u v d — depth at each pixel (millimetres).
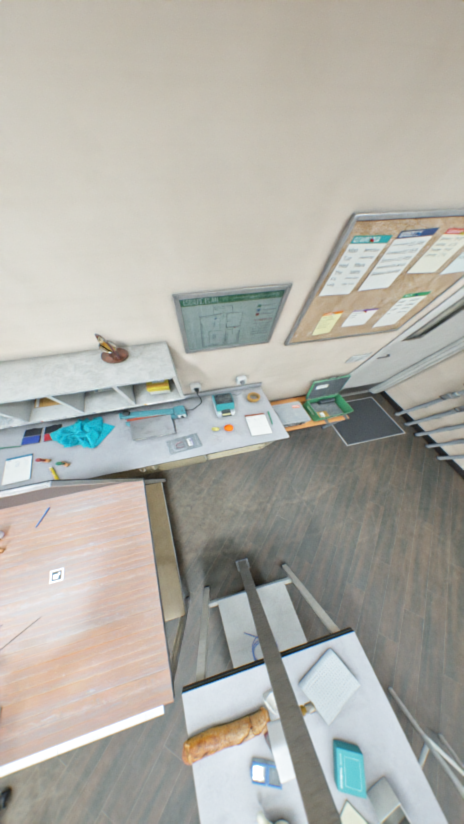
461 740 1162
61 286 555
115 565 1048
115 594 987
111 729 776
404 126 403
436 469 2045
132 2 252
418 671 1302
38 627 920
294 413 1706
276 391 1743
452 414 1931
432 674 1297
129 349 817
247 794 640
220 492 1882
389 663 1319
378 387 2469
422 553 1652
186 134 357
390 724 719
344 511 1814
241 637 1209
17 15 246
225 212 475
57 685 830
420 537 1714
